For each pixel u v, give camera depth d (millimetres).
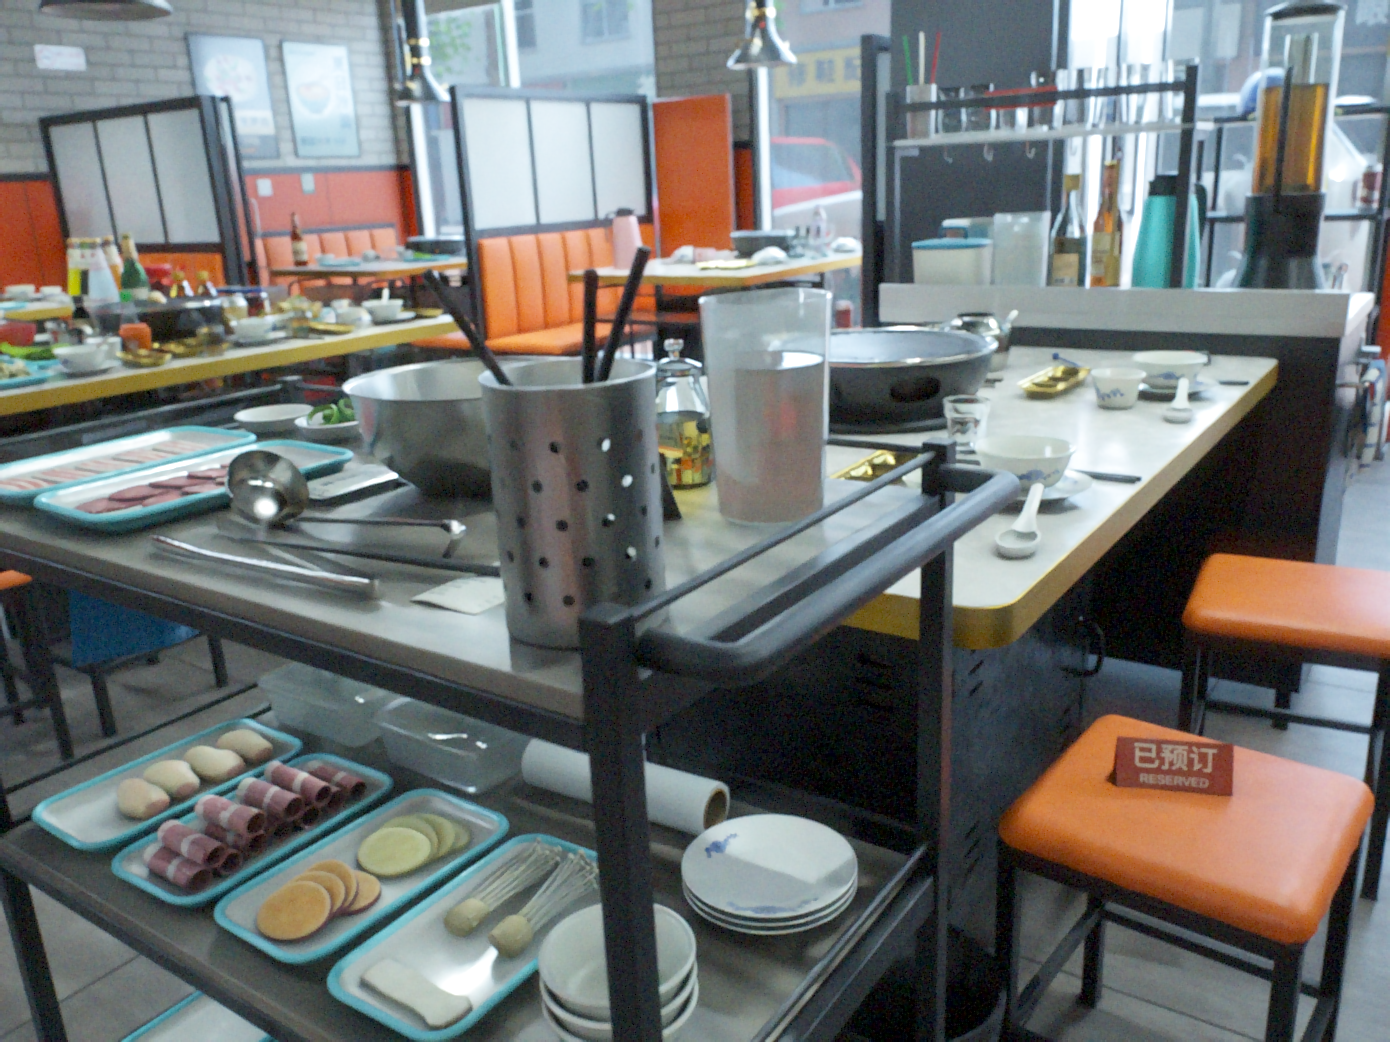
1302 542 2135
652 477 642
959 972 1335
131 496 978
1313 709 2340
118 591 844
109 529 900
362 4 7037
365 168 7208
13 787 1155
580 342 5056
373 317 3260
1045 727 1858
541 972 772
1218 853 1128
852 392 1601
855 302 6185
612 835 597
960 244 2403
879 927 931
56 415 2619
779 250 5116
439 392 1079
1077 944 1451
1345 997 1543
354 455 1143
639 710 588
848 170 11425
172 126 4975
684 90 6057
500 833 1065
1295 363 2062
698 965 902
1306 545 2132
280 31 6603
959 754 1533
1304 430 2082
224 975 918
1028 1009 1344
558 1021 796
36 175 5613
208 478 1038
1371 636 1637
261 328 2904
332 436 1192
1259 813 1188
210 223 5004
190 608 790
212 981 936
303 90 6771
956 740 1516
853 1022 1380
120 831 1127
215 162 4860
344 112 7026
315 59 6811
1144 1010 1537
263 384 3289
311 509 953
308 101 6808
